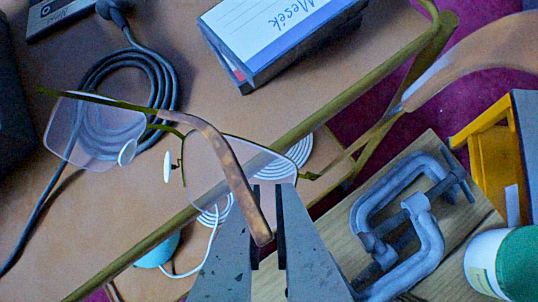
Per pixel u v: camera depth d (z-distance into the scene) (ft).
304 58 0.755
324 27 0.672
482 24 3.268
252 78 0.646
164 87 0.772
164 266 2.241
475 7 3.342
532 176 1.530
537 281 0.745
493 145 2.176
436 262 0.917
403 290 0.935
